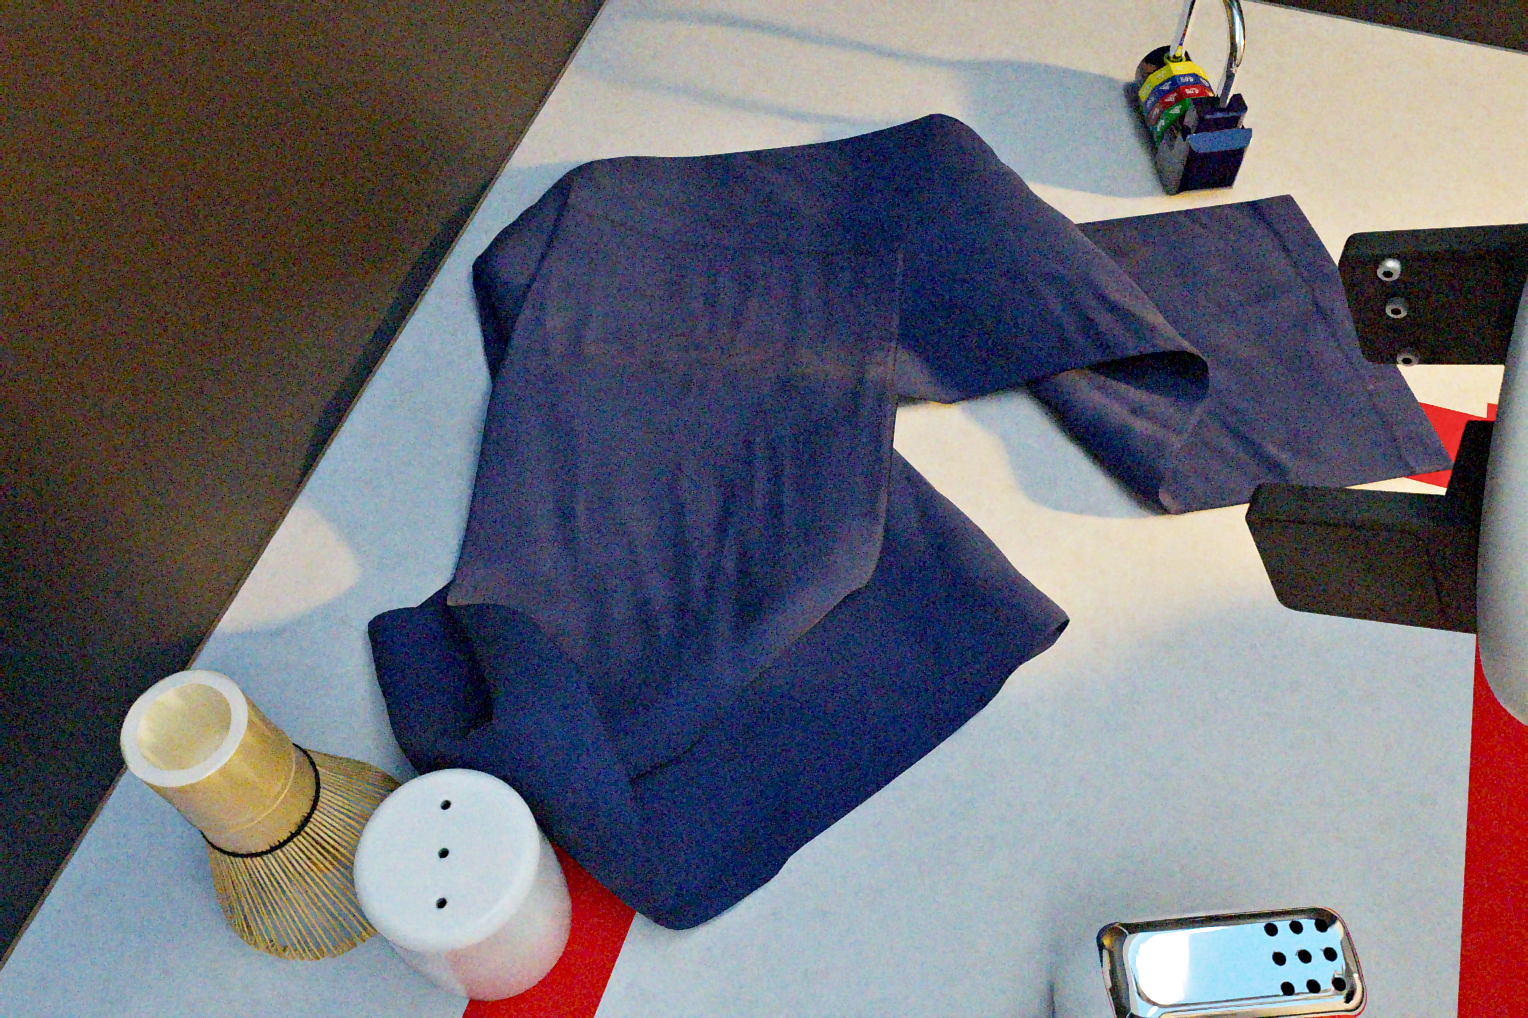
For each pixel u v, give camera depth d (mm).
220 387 420
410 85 480
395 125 477
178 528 419
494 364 503
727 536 455
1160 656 441
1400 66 593
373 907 331
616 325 498
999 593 434
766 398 468
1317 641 443
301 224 438
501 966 352
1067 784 418
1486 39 597
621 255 524
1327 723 427
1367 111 578
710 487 462
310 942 382
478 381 507
